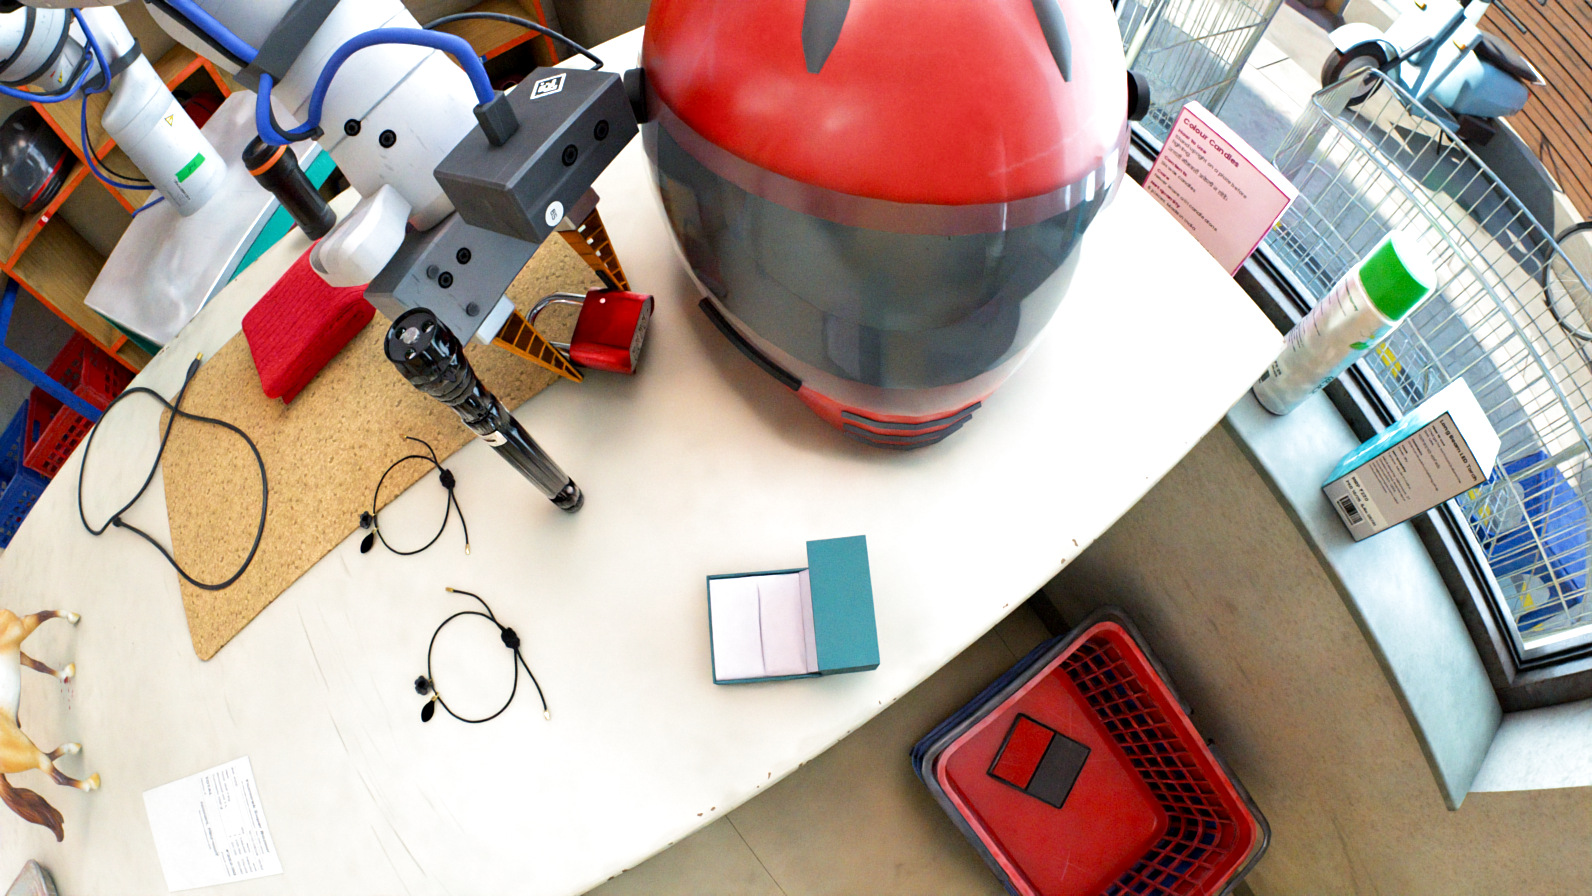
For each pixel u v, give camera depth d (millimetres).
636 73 231
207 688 289
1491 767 323
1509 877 267
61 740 253
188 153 462
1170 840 820
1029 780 885
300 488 338
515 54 1669
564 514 335
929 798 1053
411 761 284
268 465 344
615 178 424
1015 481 340
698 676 305
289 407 360
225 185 531
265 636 305
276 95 178
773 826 1039
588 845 273
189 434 355
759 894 991
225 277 481
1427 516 417
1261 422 475
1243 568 583
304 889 247
